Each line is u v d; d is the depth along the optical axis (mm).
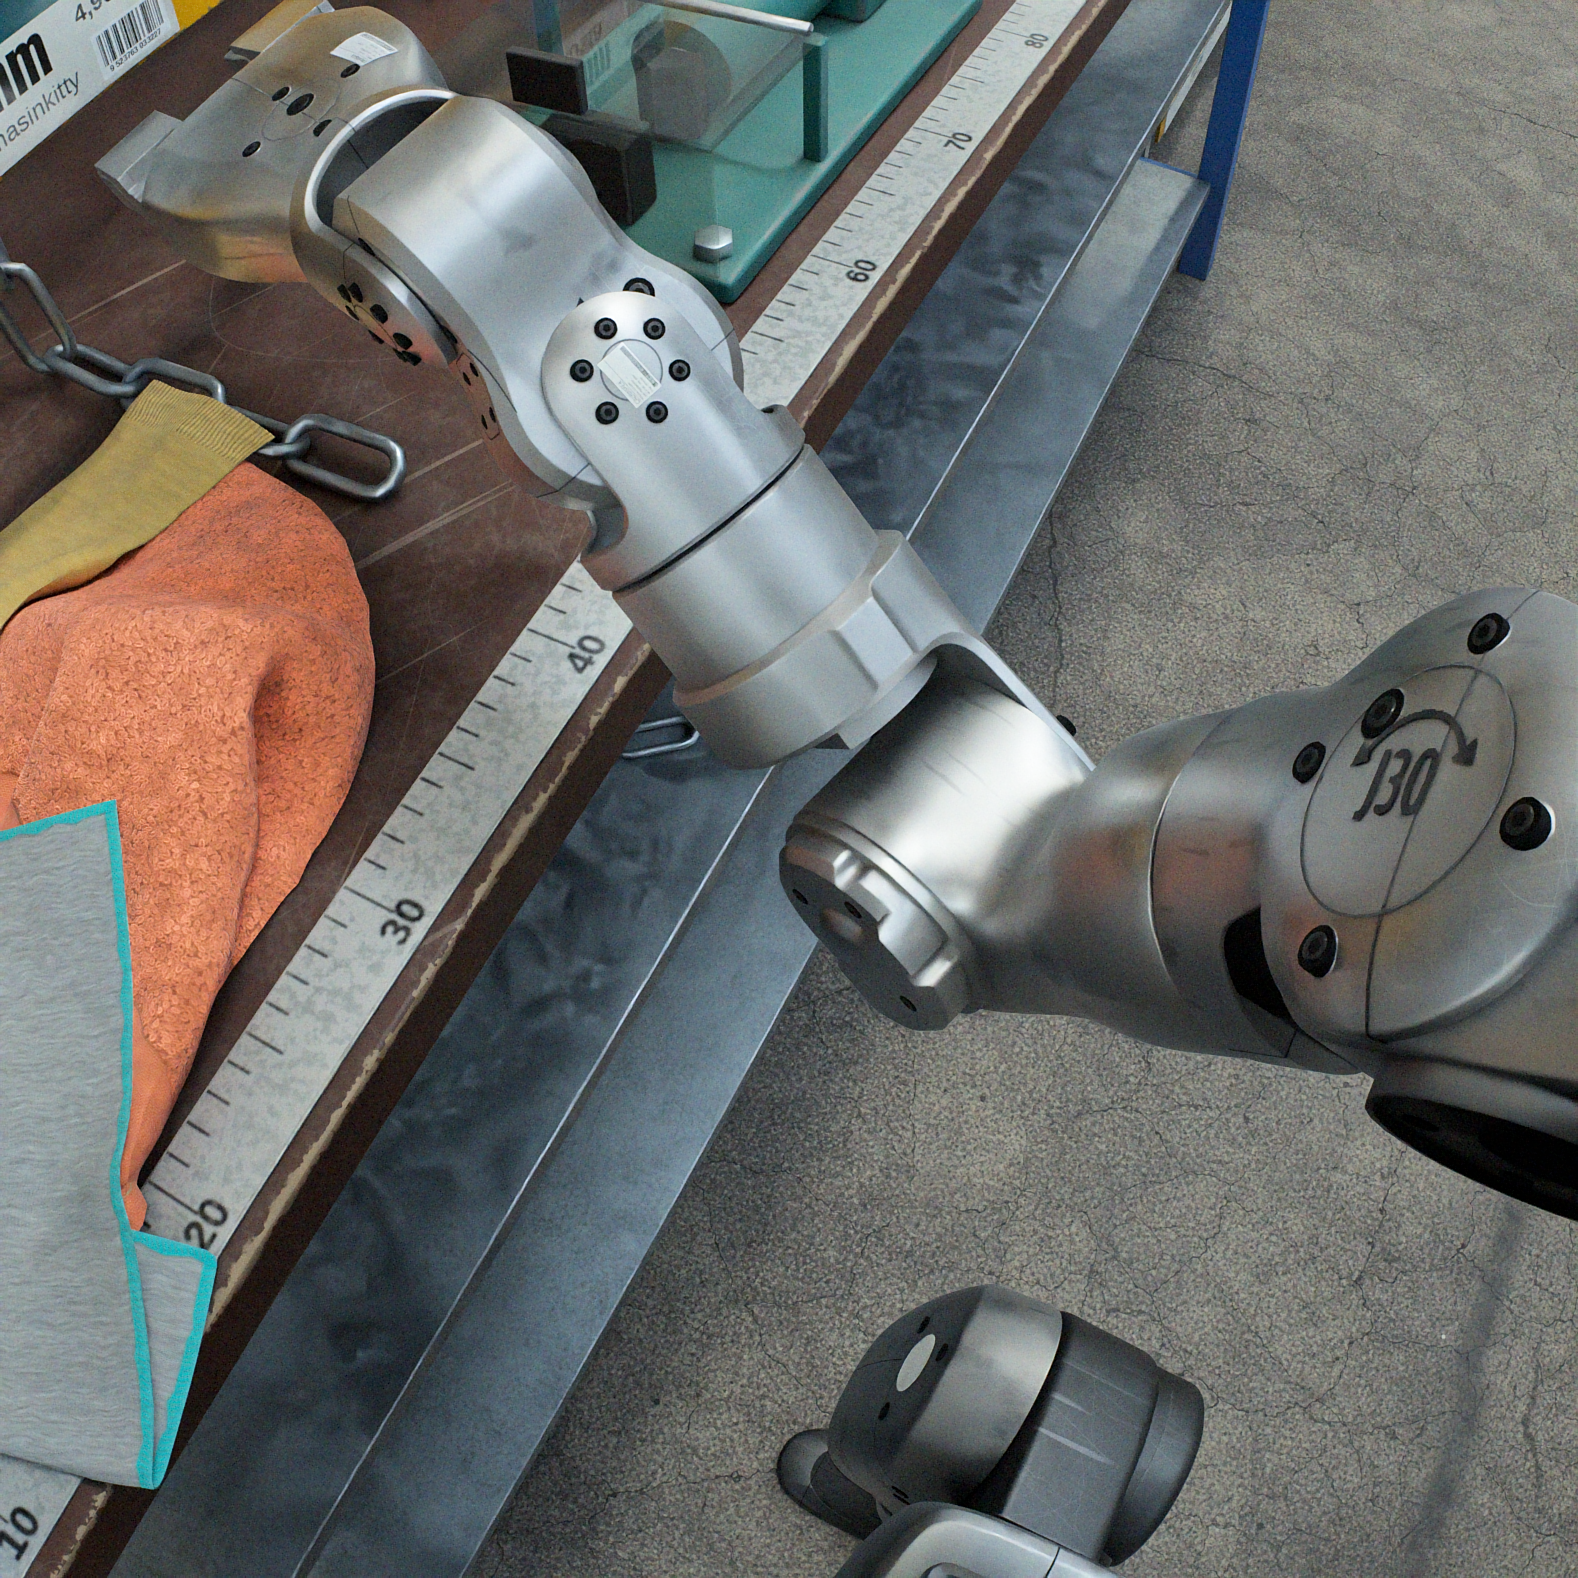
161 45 421
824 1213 1252
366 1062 385
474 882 413
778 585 326
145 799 387
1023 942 309
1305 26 2268
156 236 580
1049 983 310
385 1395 688
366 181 301
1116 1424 501
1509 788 167
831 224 562
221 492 474
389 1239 732
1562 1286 1176
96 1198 348
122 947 379
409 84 339
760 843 1263
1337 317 1845
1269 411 1748
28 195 607
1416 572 1611
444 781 428
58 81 387
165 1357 339
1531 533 1643
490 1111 769
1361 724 201
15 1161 354
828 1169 1273
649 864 846
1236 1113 1285
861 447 1013
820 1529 1106
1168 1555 1080
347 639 426
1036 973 313
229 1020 391
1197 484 1683
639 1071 1157
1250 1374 1159
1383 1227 1220
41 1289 343
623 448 313
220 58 659
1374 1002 176
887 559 336
